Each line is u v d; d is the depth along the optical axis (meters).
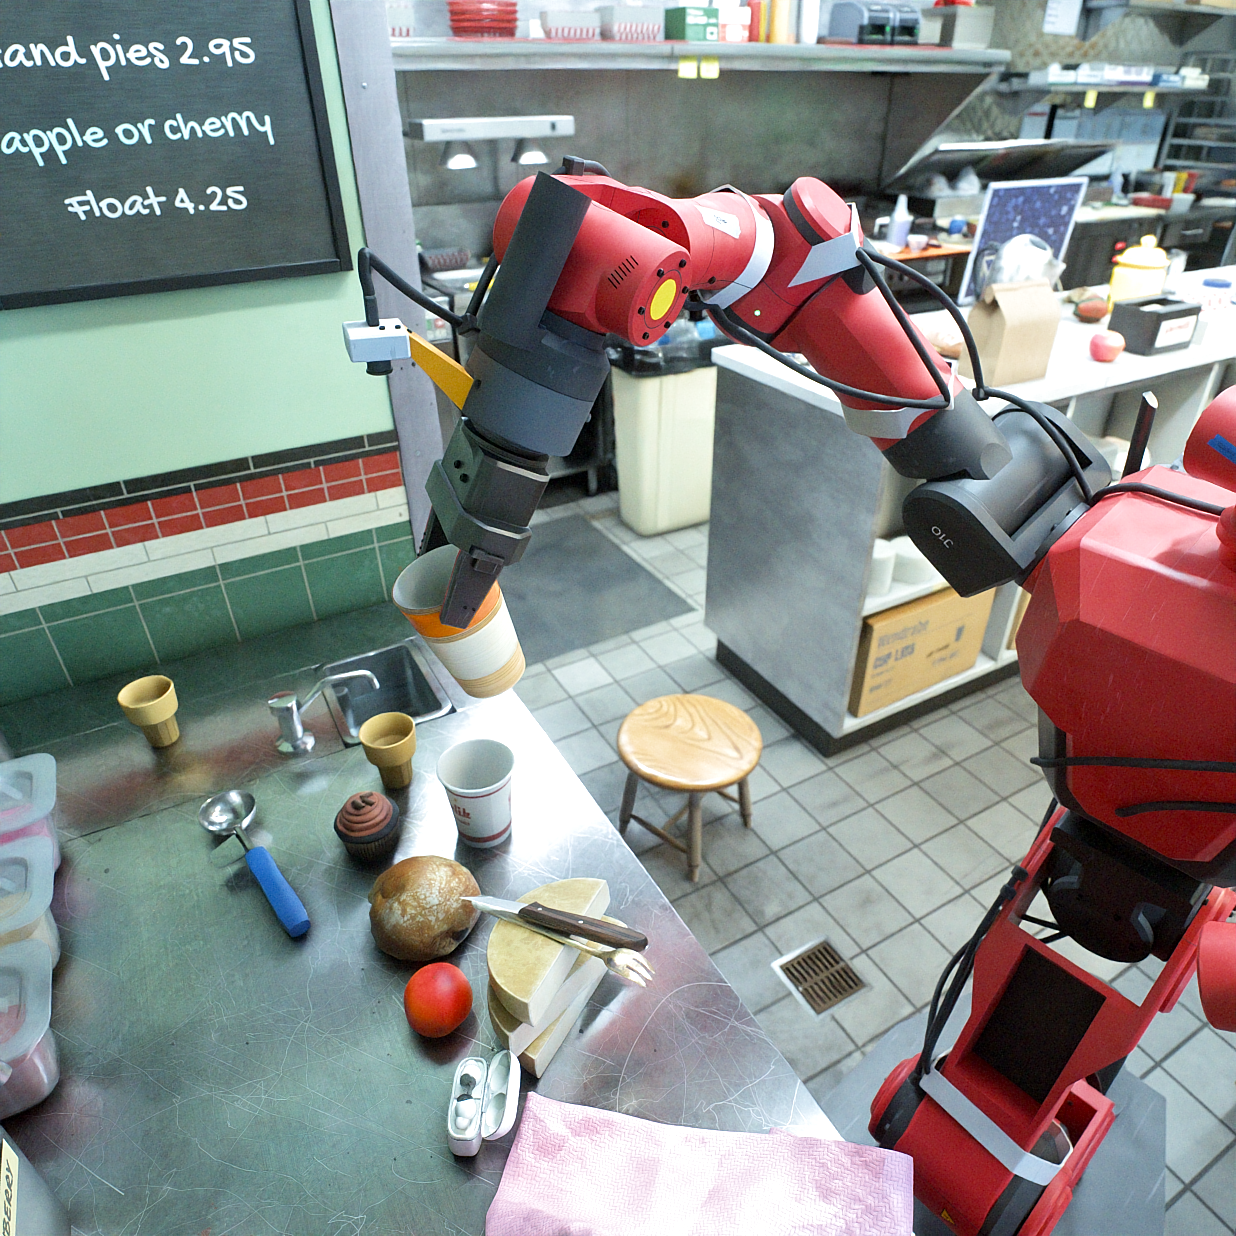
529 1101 0.624
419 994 0.668
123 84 0.833
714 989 0.721
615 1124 0.618
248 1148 0.612
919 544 0.776
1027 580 0.714
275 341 1.032
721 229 0.608
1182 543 0.607
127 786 0.935
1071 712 0.668
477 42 2.723
